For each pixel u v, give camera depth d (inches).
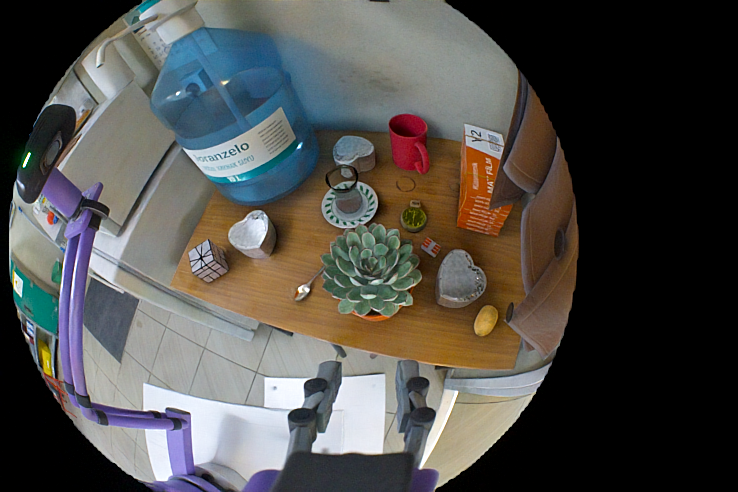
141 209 24.70
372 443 32.91
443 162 20.18
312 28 16.25
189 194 30.19
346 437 34.96
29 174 3.81
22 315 52.24
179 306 31.03
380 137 23.71
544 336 4.69
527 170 5.04
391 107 21.51
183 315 31.86
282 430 13.60
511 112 14.34
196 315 34.00
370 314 13.97
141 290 25.55
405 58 16.02
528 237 5.03
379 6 12.01
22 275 52.54
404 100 20.15
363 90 20.96
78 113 33.61
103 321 66.42
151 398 17.17
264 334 49.34
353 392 38.76
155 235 26.60
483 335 12.68
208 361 50.13
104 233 26.03
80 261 7.82
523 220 5.34
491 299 14.12
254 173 19.77
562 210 3.00
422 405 3.85
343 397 38.86
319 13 14.54
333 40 16.91
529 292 5.05
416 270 13.17
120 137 21.35
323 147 25.37
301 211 22.61
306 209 22.53
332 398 4.73
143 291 25.81
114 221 23.02
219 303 21.11
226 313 39.96
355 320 17.10
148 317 60.70
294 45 18.45
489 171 13.75
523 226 5.32
